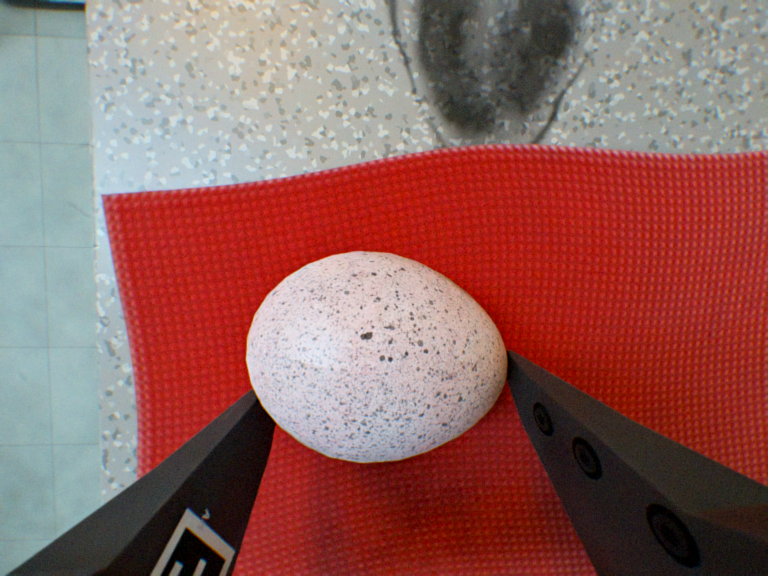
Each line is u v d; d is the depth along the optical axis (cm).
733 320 13.7
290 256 12.4
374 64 12.3
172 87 11.9
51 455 100.2
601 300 13.2
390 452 7.6
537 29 12.6
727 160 13.2
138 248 12.0
